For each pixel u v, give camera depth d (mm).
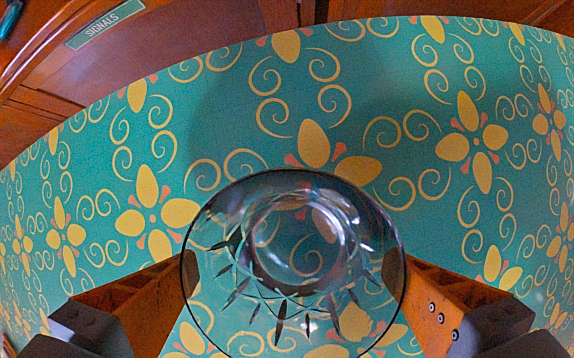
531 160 162
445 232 166
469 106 168
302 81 176
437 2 319
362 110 173
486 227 163
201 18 285
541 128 162
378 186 170
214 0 258
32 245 186
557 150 160
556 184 159
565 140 159
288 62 177
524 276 158
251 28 342
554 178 159
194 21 287
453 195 166
